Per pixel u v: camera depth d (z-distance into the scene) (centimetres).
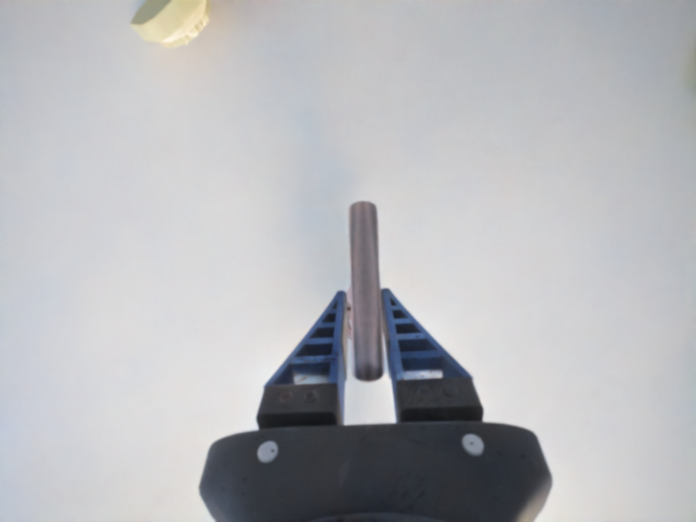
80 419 35.4
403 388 11.6
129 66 31.8
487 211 33.7
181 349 34.8
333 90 32.3
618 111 32.9
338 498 8.4
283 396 11.6
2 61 31.5
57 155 32.5
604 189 33.7
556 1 31.7
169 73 31.9
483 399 35.9
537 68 32.3
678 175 33.7
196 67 31.9
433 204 33.6
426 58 32.1
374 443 9.6
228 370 35.1
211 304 34.3
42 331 34.4
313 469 9.1
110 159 32.6
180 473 36.3
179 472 36.3
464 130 32.9
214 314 34.4
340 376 13.4
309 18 31.5
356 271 10.5
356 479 8.8
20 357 34.6
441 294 34.6
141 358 34.8
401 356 13.2
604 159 33.4
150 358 34.8
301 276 34.2
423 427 9.9
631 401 36.2
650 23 32.1
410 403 11.0
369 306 10.1
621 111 32.9
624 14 31.9
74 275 33.8
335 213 33.5
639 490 37.3
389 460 9.1
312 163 33.0
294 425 11.4
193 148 32.6
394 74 32.2
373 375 9.8
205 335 34.7
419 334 14.4
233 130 32.5
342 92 32.3
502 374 35.6
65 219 33.2
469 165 33.2
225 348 34.8
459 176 33.3
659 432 36.6
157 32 27.8
